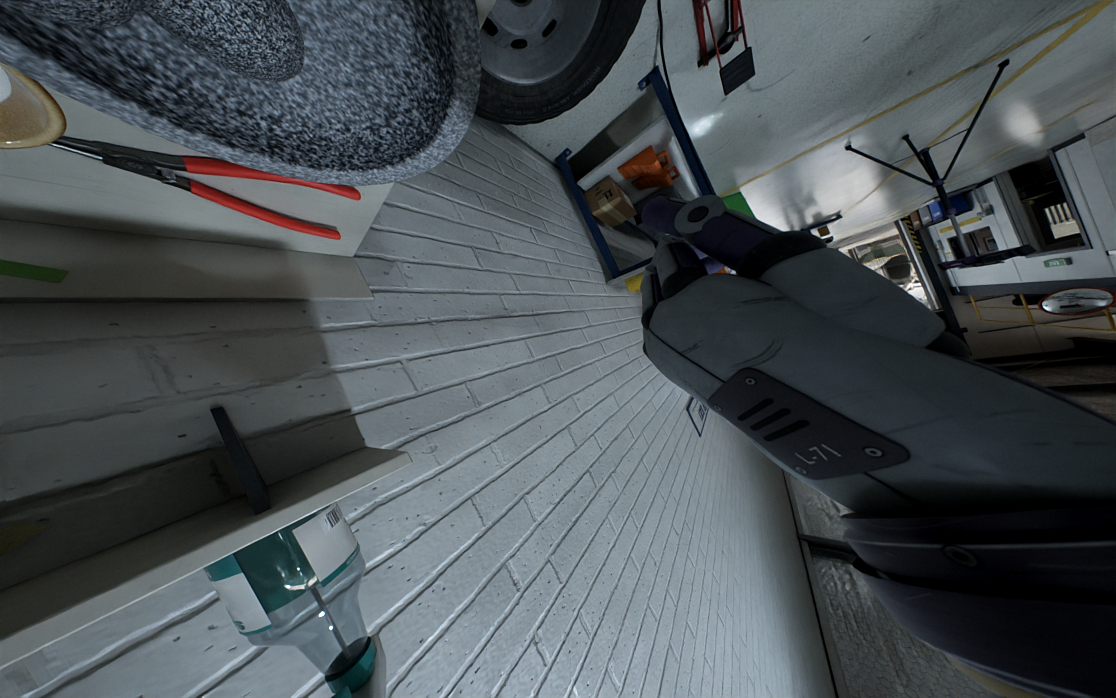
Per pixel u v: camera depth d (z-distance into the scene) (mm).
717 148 1536
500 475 505
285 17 115
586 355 903
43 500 205
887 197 3949
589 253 1252
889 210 5075
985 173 4159
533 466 571
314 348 361
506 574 449
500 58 701
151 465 243
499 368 595
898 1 950
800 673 1451
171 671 219
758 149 1667
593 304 1088
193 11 101
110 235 259
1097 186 3433
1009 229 4660
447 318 537
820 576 2684
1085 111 2611
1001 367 5960
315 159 181
